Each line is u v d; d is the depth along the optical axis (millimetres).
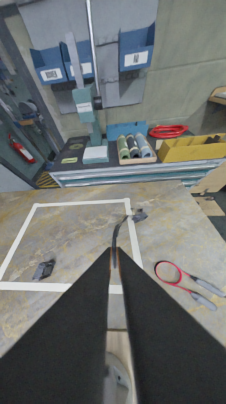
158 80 595
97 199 520
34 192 609
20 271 354
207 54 515
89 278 66
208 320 244
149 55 429
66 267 346
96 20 436
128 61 443
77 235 413
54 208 515
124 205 479
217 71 564
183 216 413
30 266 361
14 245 415
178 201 460
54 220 470
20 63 541
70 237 411
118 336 238
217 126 816
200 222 391
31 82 603
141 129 673
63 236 417
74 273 333
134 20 436
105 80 587
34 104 1788
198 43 488
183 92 640
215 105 697
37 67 479
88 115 400
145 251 350
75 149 724
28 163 1883
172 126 734
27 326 271
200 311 254
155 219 418
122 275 69
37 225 463
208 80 594
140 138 590
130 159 513
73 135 885
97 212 471
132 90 627
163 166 530
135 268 78
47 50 497
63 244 396
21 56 522
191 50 505
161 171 534
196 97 661
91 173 574
